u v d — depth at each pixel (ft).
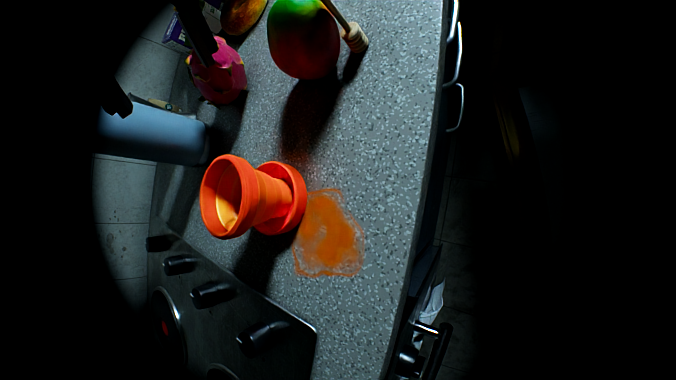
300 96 0.843
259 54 1.018
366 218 0.655
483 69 3.019
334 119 0.749
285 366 0.743
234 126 1.061
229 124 1.087
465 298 2.893
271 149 0.901
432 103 0.583
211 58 0.418
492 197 2.857
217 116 1.162
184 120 1.006
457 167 3.135
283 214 0.801
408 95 0.620
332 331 0.678
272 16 0.550
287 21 0.540
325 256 0.716
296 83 0.862
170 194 1.420
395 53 0.651
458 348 2.833
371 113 0.677
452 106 2.506
